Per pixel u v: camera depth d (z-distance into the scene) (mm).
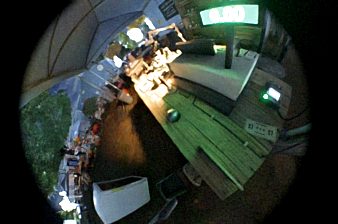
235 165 197
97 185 580
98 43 1626
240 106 266
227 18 56
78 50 986
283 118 111
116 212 399
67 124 4099
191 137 348
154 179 1008
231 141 243
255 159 157
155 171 1077
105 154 2347
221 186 187
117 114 2939
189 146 336
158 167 1090
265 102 184
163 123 476
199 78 282
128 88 3450
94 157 3106
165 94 578
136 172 1257
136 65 1820
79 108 9653
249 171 153
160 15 1486
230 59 135
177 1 724
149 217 685
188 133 365
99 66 1885
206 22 91
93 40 1440
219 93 252
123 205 521
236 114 267
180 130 395
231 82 165
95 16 728
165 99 555
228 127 271
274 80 166
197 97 416
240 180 158
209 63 210
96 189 500
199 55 254
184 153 334
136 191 788
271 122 156
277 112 143
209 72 209
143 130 1621
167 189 849
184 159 945
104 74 8803
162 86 645
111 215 334
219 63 187
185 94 473
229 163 213
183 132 382
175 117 405
